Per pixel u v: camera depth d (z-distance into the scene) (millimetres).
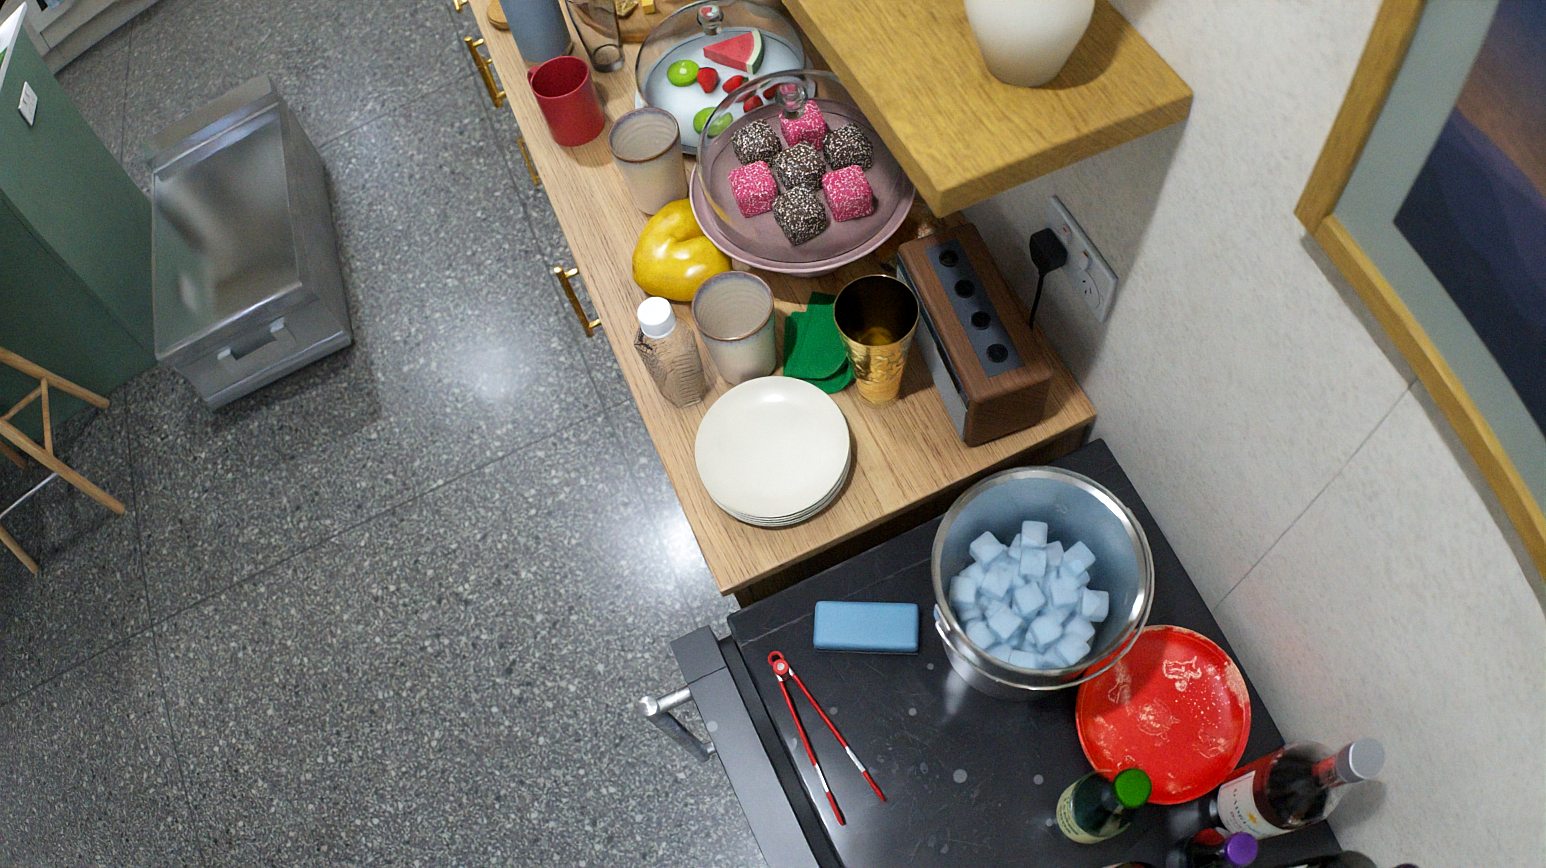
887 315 1084
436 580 2061
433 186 2531
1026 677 869
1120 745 955
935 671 1017
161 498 2213
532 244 2411
